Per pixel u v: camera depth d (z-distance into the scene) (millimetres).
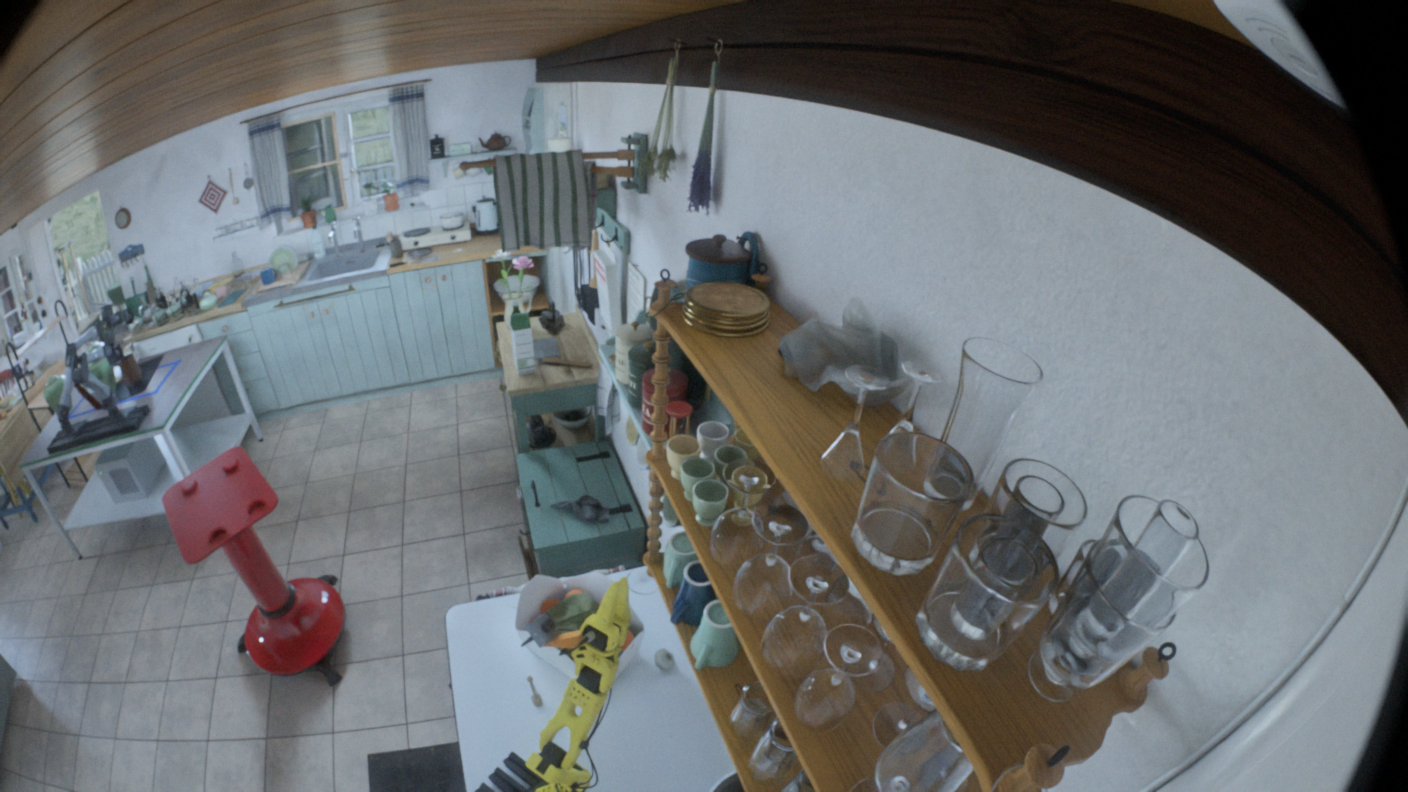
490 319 3223
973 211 410
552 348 2159
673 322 710
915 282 507
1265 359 185
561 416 2361
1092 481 344
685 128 967
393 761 1555
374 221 3071
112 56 232
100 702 1369
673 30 938
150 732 1369
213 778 1324
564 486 1945
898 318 544
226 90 974
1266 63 104
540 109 2542
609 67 1395
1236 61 131
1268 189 152
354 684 1770
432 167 3011
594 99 1575
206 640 1785
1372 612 71
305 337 2825
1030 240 361
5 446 1719
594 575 1120
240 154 2440
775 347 666
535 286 3275
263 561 1606
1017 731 278
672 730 1004
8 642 1320
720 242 784
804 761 515
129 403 1920
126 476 1991
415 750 1601
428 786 1504
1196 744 231
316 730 1591
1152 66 203
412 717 1702
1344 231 96
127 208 2217
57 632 1536
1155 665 263
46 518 2110
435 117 2823
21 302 2097
